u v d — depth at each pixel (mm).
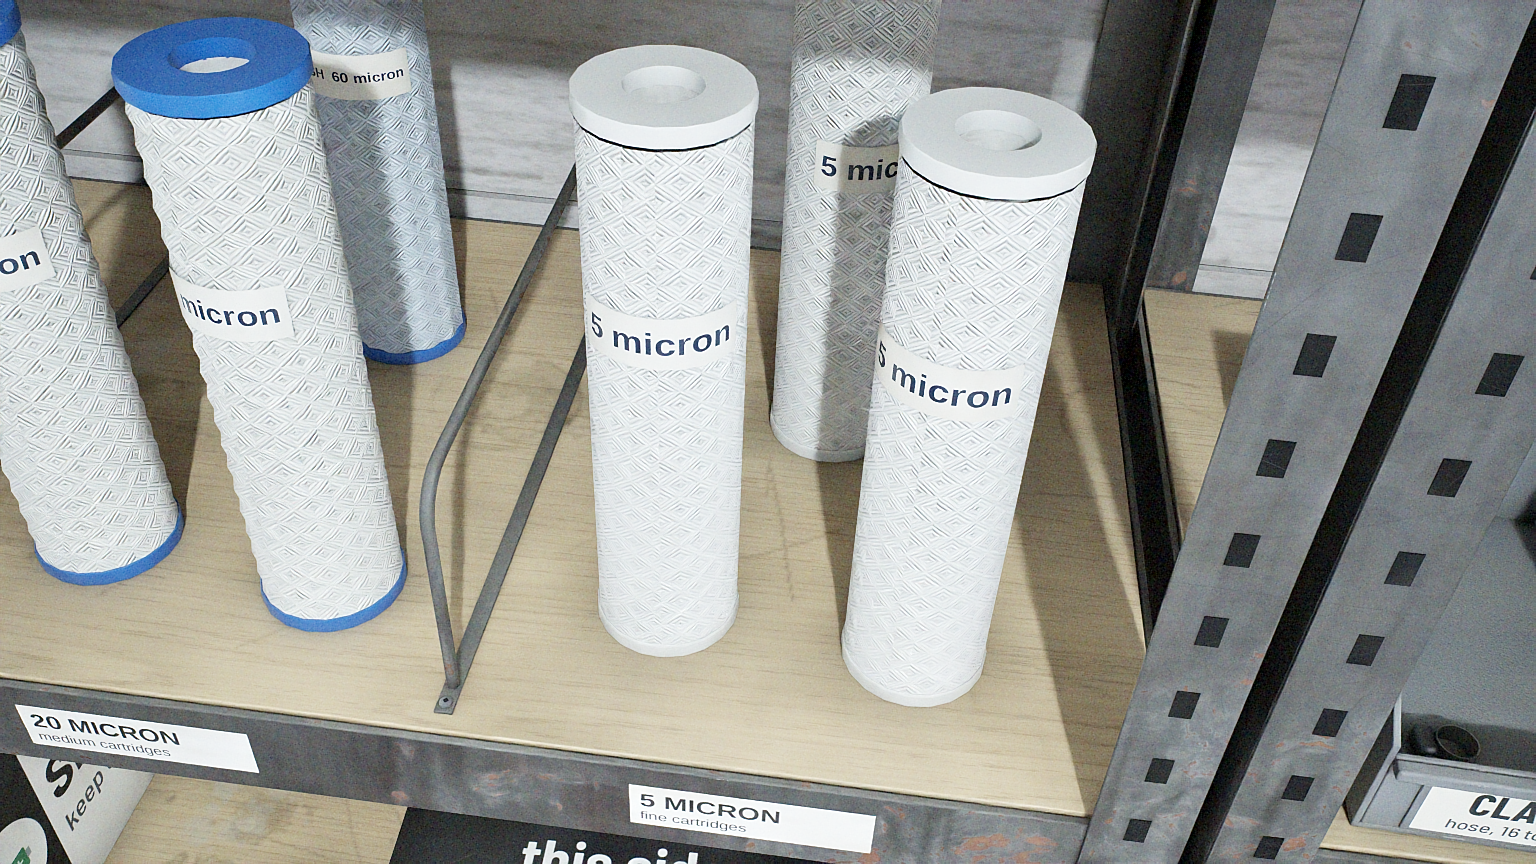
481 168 838
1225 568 429
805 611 604
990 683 577
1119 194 788
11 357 519
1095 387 742
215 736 558
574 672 572
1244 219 796
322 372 506
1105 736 558
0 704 563
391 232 680
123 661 566
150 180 454
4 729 575
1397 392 390
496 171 838
